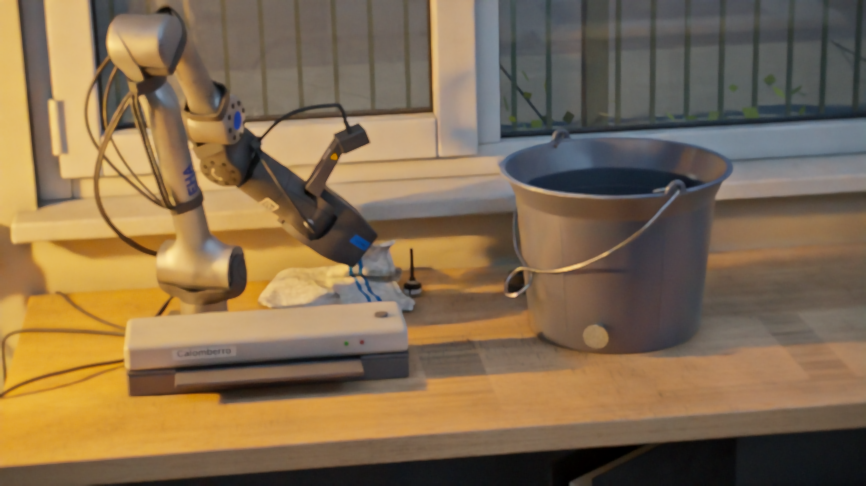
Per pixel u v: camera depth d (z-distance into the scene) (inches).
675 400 86.75
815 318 97.29
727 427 85.56
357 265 101.71
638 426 84.96
